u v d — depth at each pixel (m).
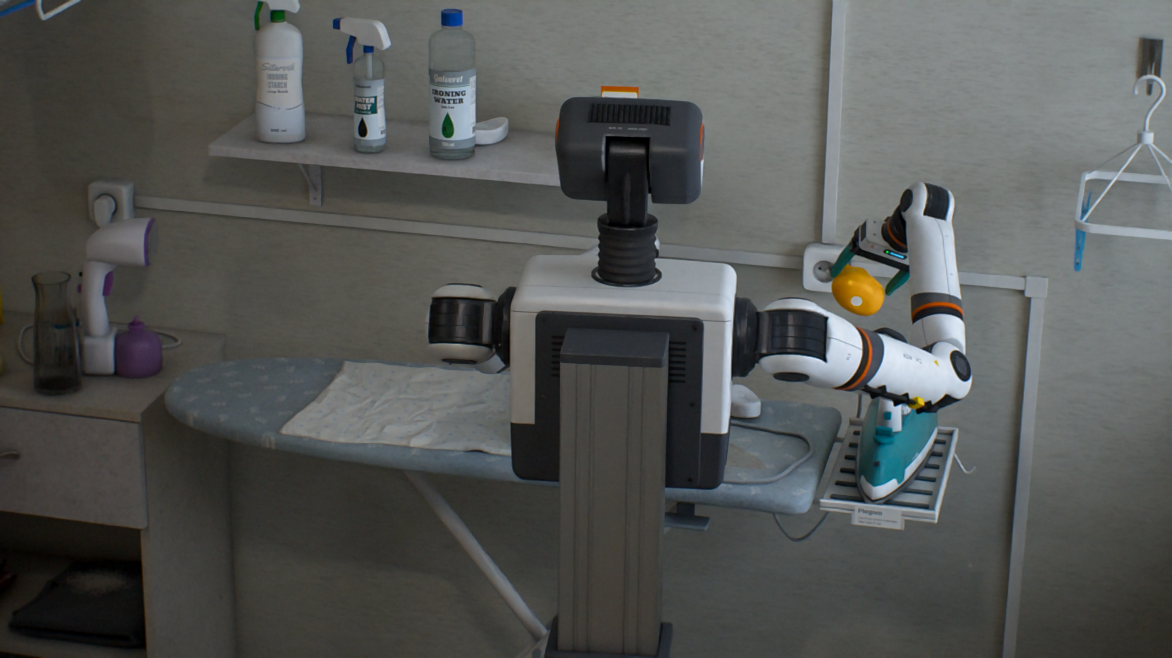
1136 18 3.793
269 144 3.981
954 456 3.849
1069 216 3.915
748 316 3.176
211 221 4.281
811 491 3.653
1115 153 3.866
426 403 3.935
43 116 4.297
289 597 4.479
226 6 4.150
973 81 3.885
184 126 4.237
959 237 3.969
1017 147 3.901
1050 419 4.027
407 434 3.814
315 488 4.395
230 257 4.294
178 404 3.922
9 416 4.048
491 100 4.088
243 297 4.312
